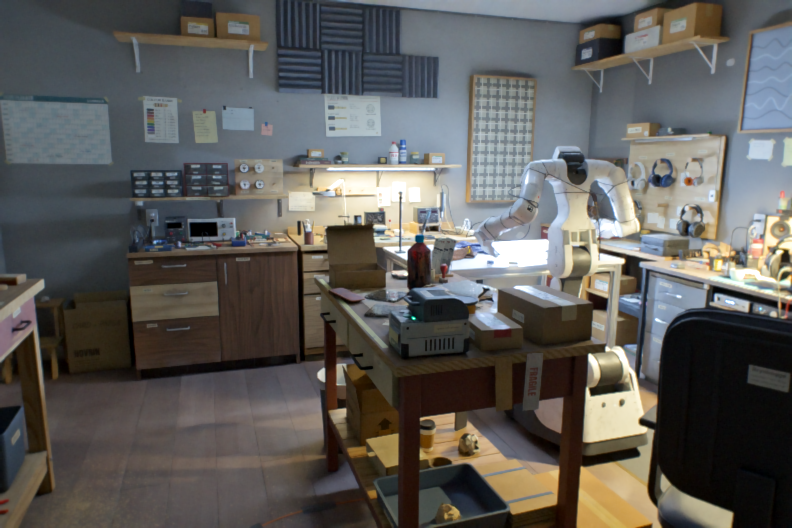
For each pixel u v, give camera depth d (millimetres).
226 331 3574
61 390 3330
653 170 4032
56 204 3689
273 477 2431
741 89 3447
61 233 3728
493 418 2996
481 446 2120
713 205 3643
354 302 1947
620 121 4463
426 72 4271
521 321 1594
